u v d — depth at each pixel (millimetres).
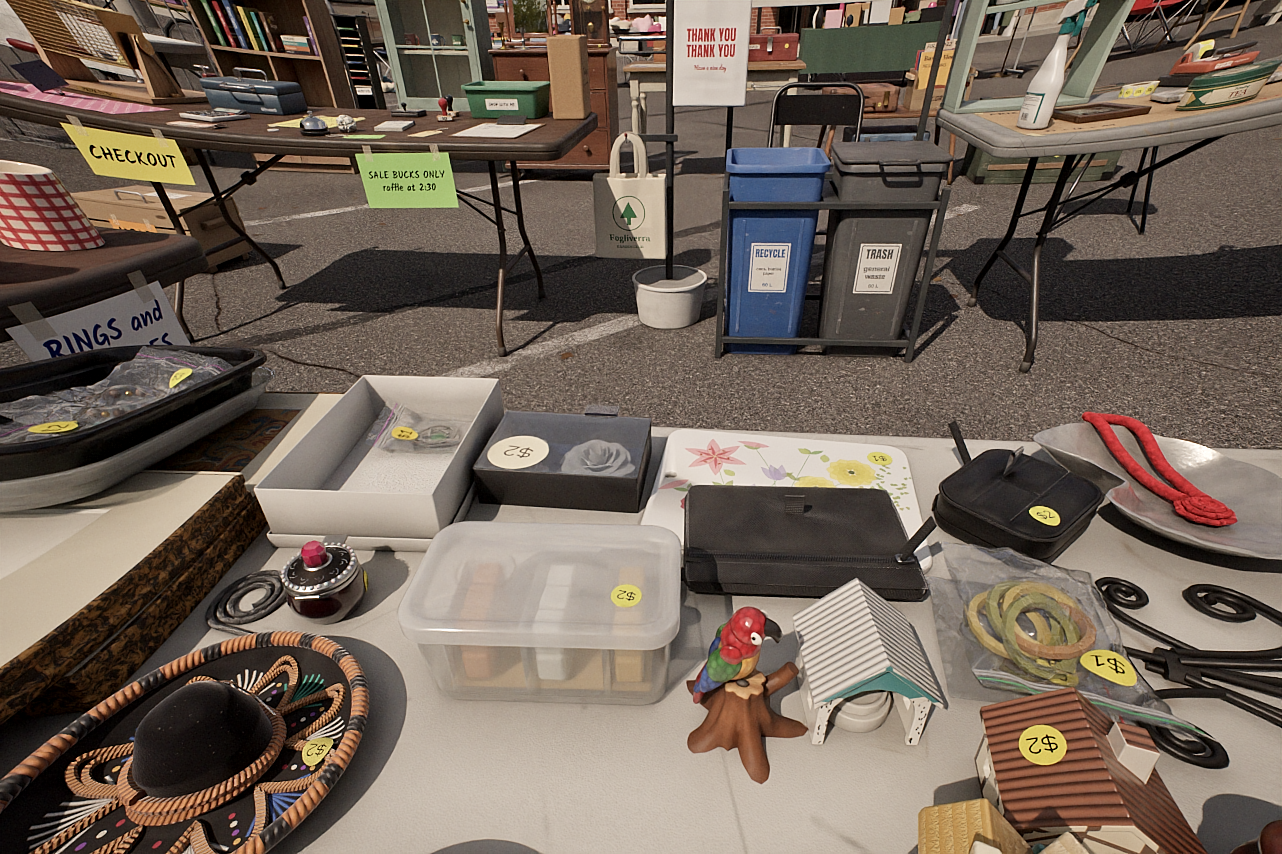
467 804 339
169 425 527
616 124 5137
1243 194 4018
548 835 326
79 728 362
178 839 331
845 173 2142
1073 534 478
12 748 385
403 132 2249
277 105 2521
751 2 2123
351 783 350
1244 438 1966
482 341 2648
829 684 339
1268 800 352
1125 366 2361
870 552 458
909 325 2709
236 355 637
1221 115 1876
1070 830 282
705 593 457
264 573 477
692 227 4008
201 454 570
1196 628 432
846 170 2120
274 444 579
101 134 2203
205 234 3295
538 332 2718
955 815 254
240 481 499
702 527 482
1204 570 474
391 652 420
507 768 354
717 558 456
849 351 2466
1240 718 384
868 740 365
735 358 2486
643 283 2690
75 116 2190
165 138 2180
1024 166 4653
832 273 2331
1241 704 382
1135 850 283
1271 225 3516
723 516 493
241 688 356
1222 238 3437
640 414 2146
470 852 320
